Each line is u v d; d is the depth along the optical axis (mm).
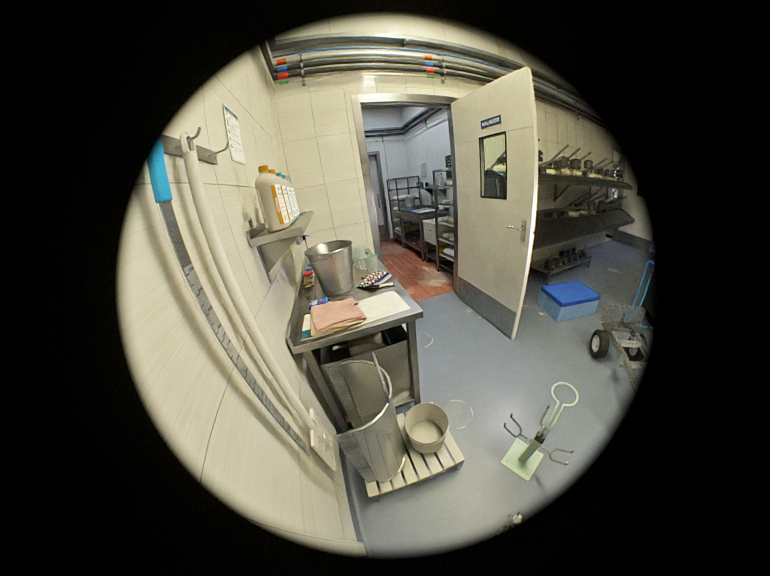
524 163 1208
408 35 1211
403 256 4296
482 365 1617
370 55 1278
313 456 660
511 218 1485
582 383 1214
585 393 1135
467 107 1494
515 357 1617
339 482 812
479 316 2205
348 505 768
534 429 1050
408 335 1019
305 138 1497
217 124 460
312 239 1853
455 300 2561
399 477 848
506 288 1735
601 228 2178
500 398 1318
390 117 4202
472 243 2059
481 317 2184
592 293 1807
